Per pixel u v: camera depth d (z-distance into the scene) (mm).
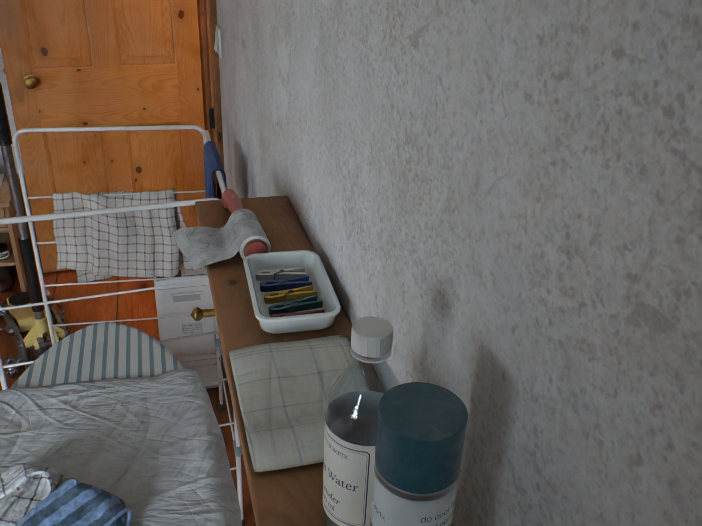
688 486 324
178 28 3045
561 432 428
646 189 333
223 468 1102
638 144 336
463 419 425
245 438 704
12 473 1002
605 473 387
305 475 663
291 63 1139
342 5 815
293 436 678
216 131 2431
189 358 2506
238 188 2096
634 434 359
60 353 1355
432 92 577
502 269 484
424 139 604
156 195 2111
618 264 359
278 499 635
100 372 1307
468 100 512
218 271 1013
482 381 533
